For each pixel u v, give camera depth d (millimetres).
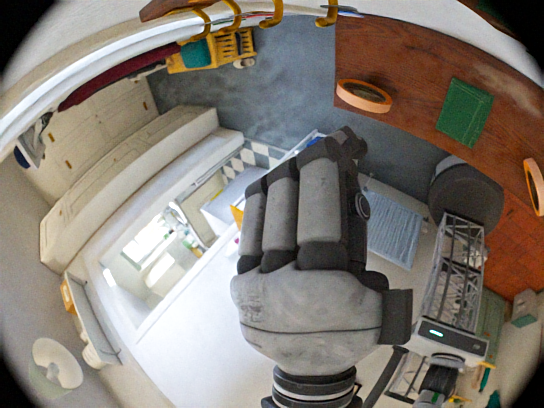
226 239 1369
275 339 88
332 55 1061
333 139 118
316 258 90
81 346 830
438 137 430
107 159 1836
